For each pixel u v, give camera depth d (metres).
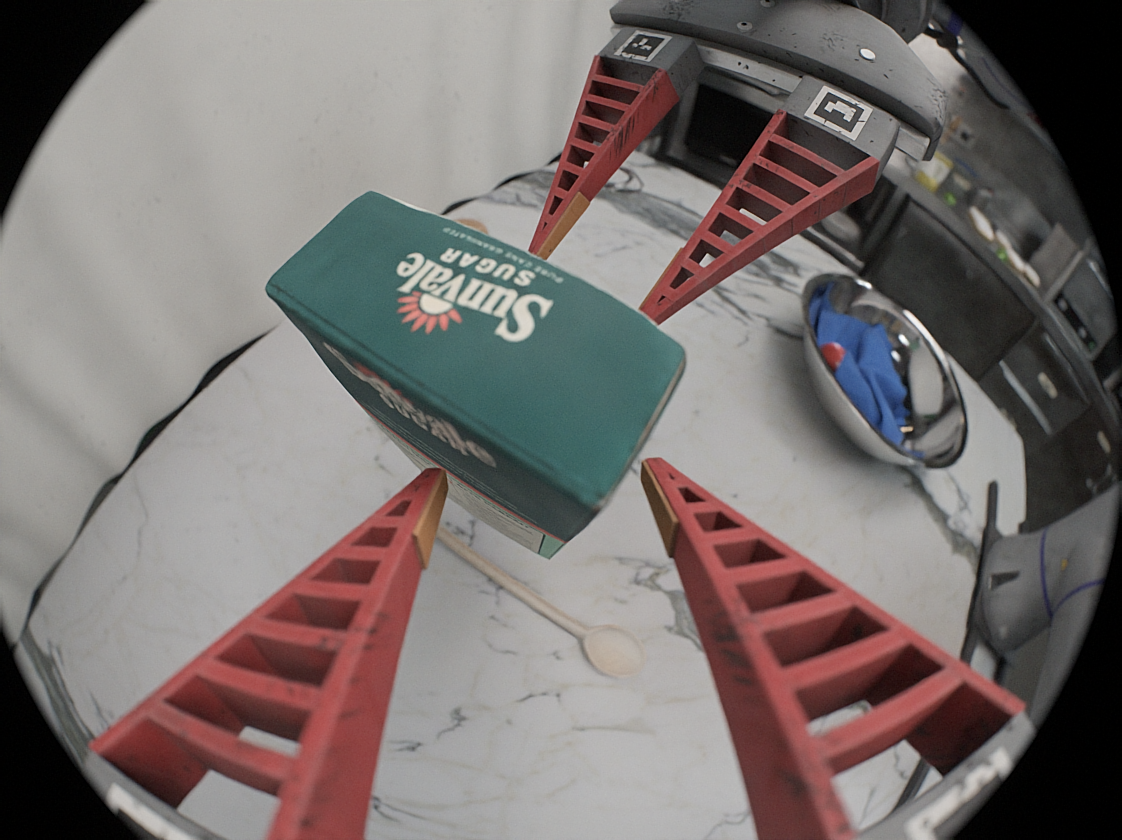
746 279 0.638
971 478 0.462
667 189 0.778
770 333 0.576
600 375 0.073
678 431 0.482
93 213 0.212
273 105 0.324
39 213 0.143
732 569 0.058
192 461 0.425
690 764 0.296
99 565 0.326
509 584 0.375
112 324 0.307
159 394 0.426
